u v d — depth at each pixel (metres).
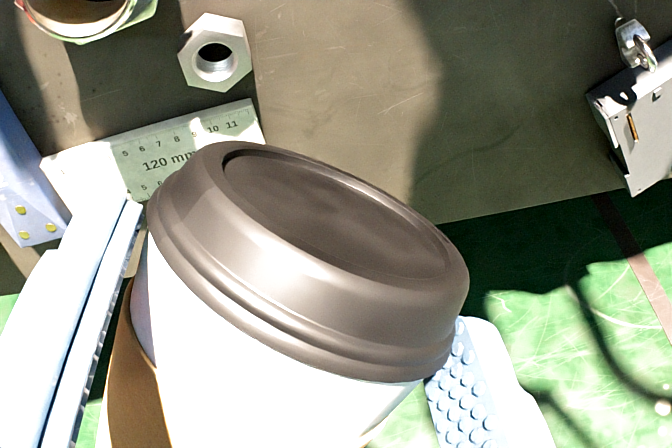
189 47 0.226
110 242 0.080
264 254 0.079
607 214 0.571
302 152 0.303
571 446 0.404
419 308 0.084
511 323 0.495
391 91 0.282
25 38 0.221
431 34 0.259
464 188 0.345
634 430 0.402
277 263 0.079
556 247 0.549
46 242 0.320
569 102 0.304
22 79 0.236
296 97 0.275
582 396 0.434
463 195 0.350
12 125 0.244
